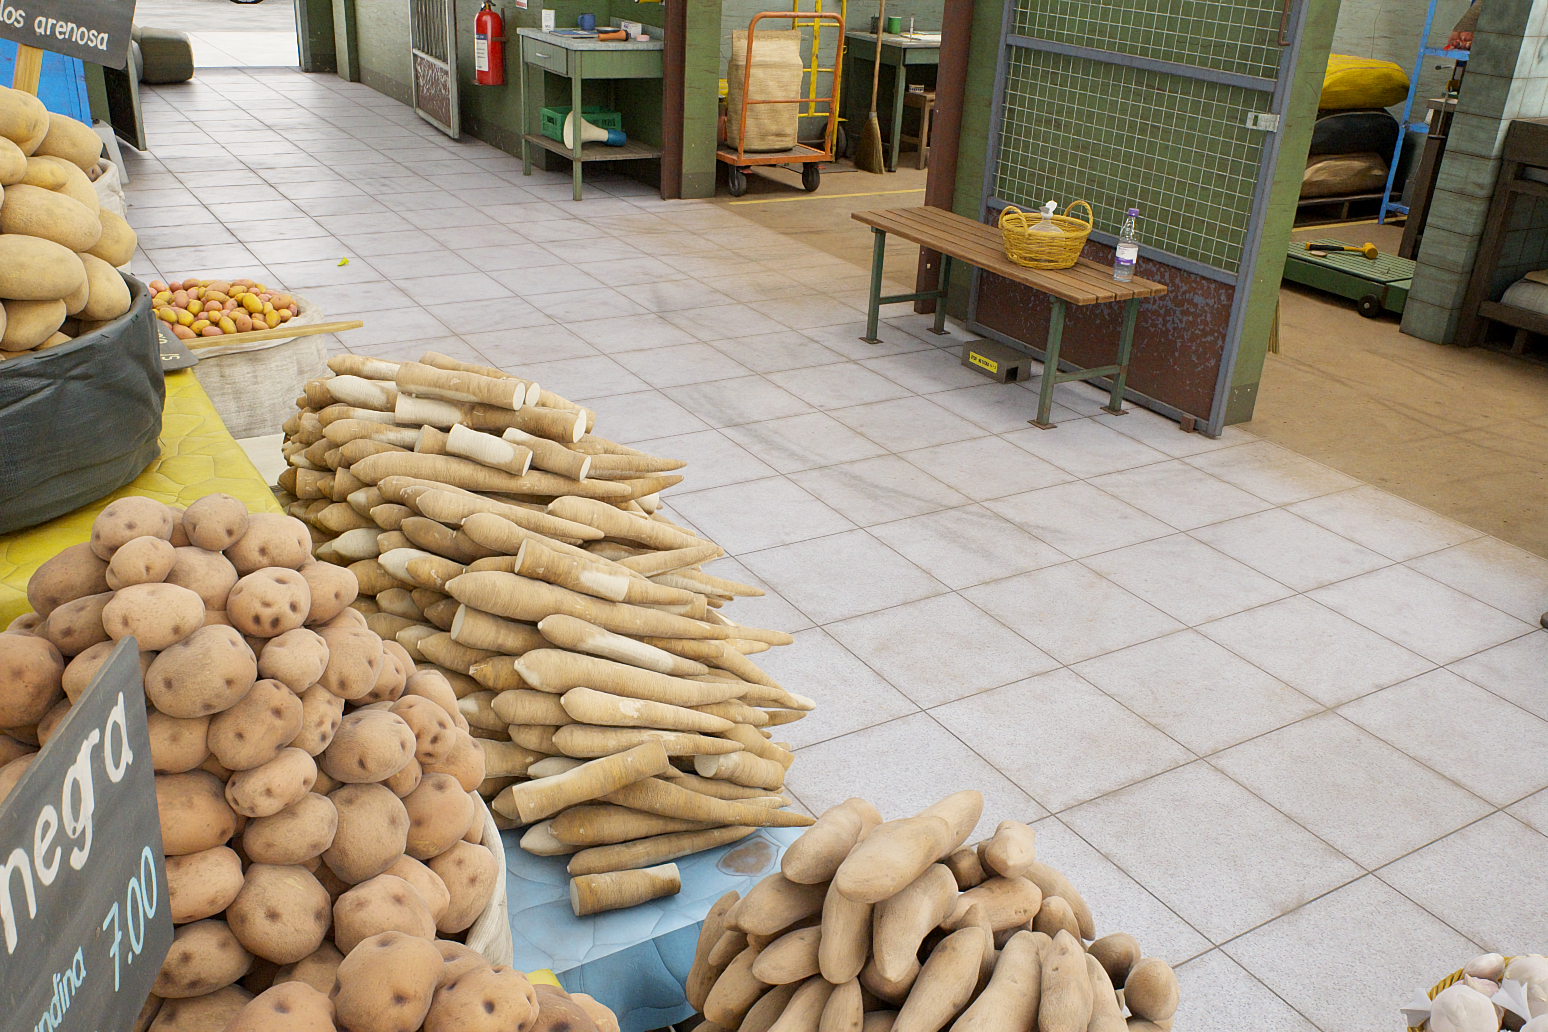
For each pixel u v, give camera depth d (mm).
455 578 1640
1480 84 5287
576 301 5470
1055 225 4633
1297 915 2345
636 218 6869
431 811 1149
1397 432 4619
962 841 1355
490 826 1312
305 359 3008
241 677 1013
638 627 1736
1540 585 3594
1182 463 4243
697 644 1791
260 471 2660
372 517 1861
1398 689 3061
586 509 1904
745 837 1735
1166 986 1201
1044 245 4409
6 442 1529
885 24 8640
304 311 3096
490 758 1646
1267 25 4079
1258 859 2478
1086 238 4484
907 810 2550
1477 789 2721
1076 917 1447
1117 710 2912
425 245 6137
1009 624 3231
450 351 4814
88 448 1616
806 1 8283
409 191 7131
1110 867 2433
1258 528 3824
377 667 1111
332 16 10816
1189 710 2929
